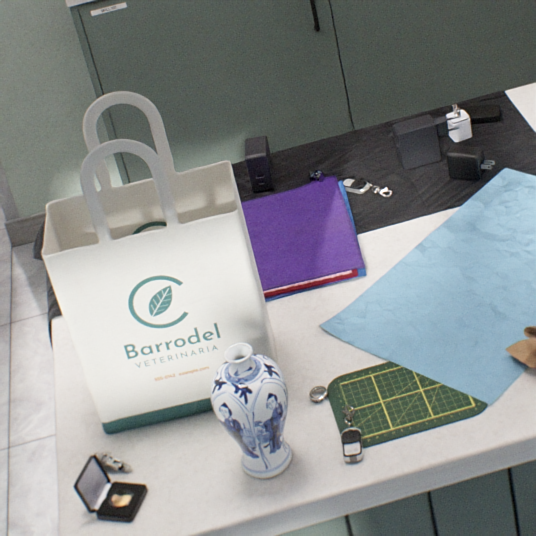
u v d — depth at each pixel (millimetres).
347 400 1523
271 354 1529
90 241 1558
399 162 1967
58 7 3449
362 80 3196
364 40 3146
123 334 1488
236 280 1471
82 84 3565
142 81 3083
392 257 1759
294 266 1770
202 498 1433
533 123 1992
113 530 1418
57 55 3512
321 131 3241
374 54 3169
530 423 1435
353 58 3163
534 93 2072
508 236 1746
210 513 1411
